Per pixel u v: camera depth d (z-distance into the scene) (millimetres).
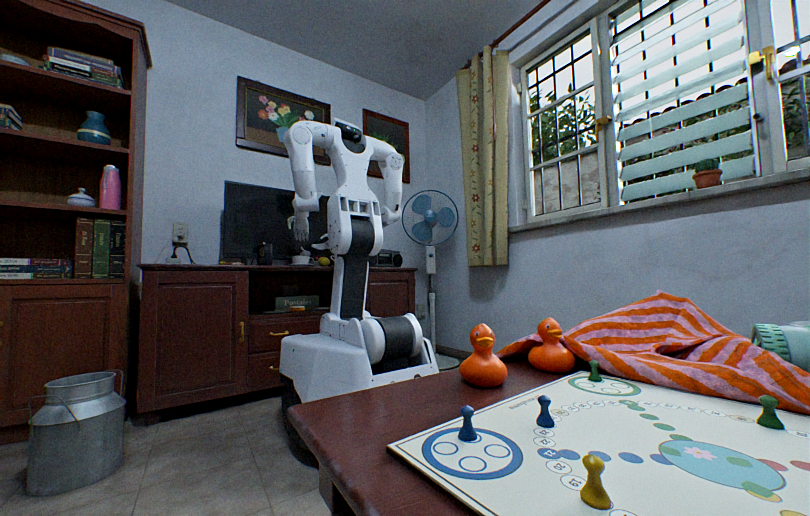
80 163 1559
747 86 1263
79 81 1380
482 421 314
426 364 1117
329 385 1025
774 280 1121
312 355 1107
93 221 1406
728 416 314
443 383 454
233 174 1980
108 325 1373
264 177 2081
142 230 1715
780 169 1151
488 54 1991
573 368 519
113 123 1660
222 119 1965
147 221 1729
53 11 1348
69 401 950
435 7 1918
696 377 379
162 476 982
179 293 1409
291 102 2200
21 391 1220
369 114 2540
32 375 1238
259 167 2068
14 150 1402
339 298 1345
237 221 1764
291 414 363
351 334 1098
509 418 320
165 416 1449
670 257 1369
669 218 1375
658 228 1407
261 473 987
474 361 441
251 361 1564
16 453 1142
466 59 2368
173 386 1376
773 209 1126
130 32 1489
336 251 1293
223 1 1849
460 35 2138
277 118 2140
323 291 2197
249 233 1794
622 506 192
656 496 200
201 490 910
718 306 1240
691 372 386
